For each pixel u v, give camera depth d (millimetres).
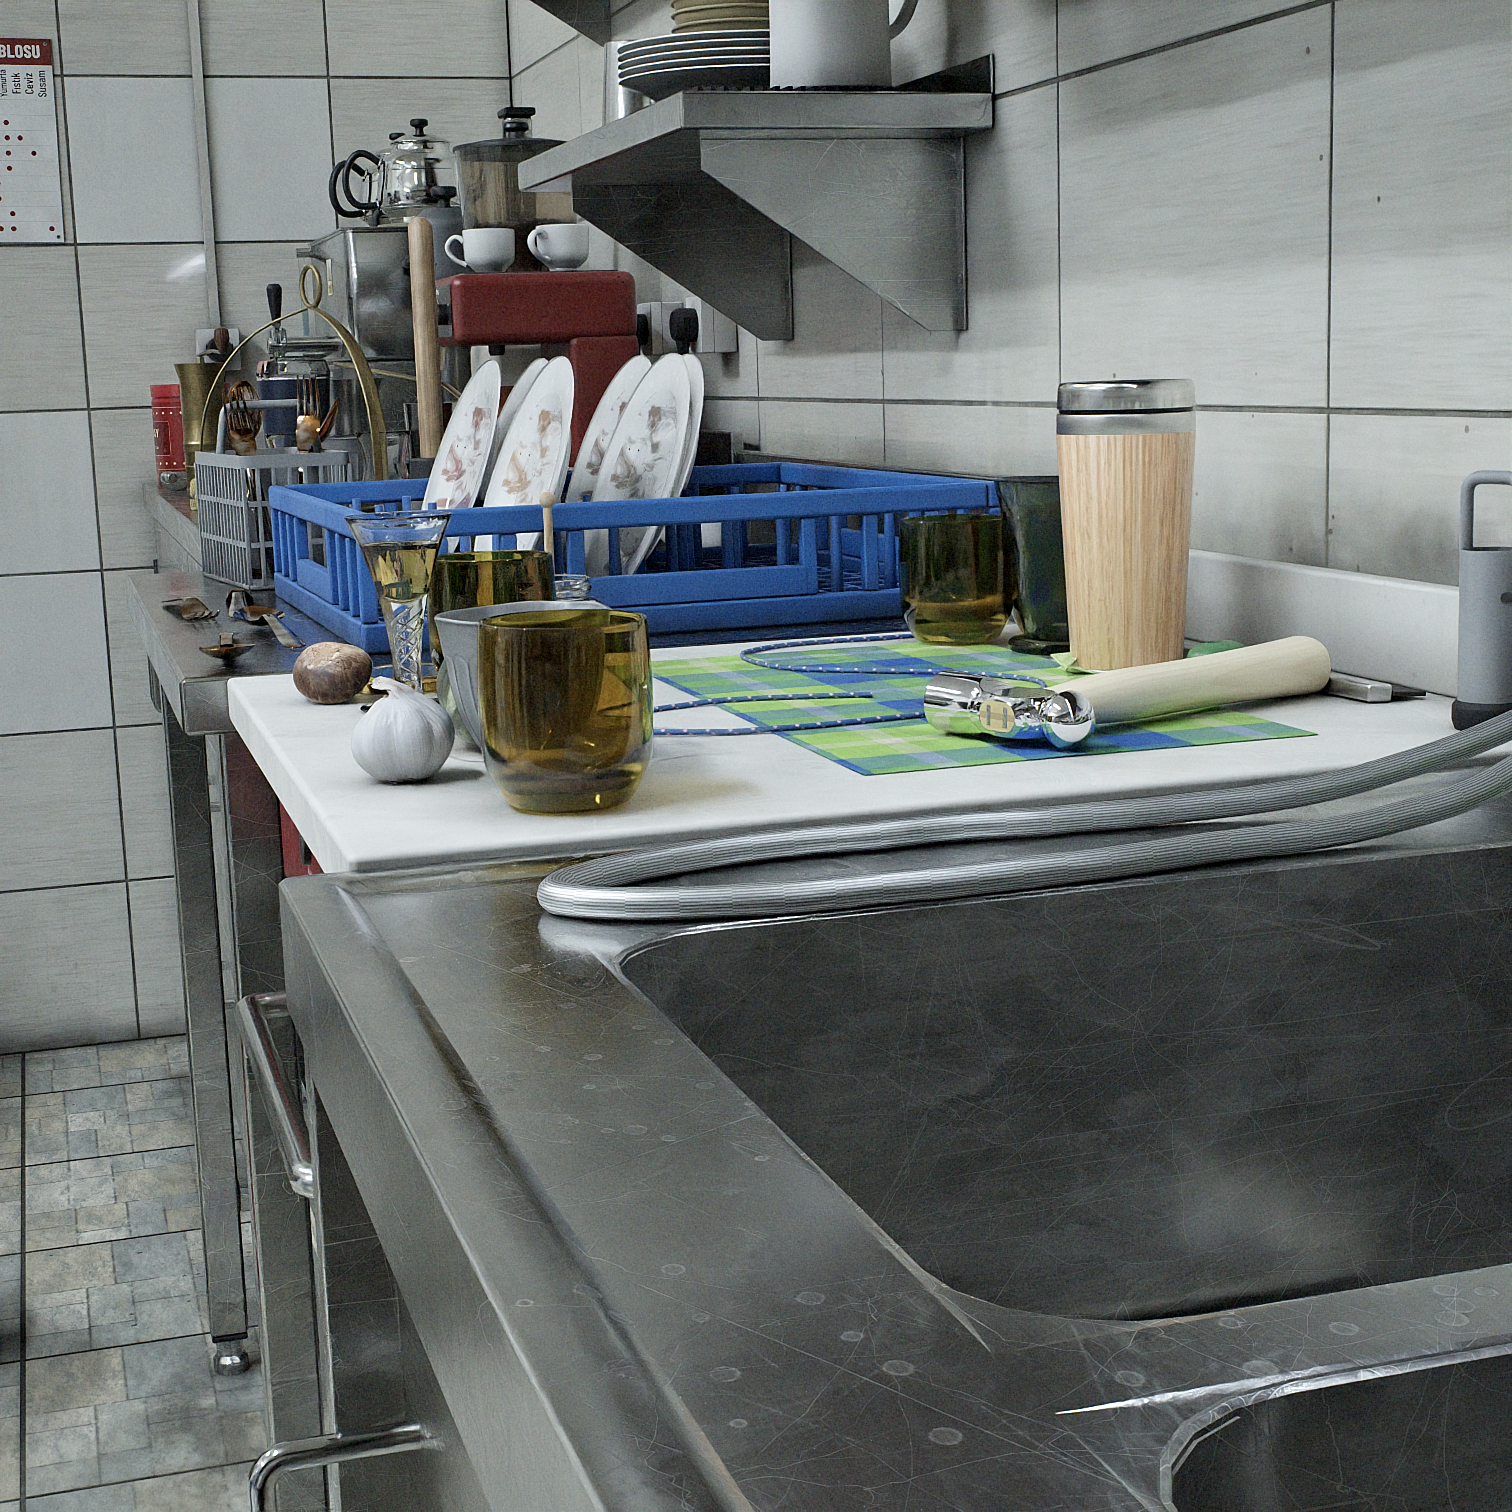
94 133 3522
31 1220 2962
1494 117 1269
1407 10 1339
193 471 3057
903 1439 449
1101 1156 925
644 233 2396
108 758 3672
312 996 848
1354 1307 503
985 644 1580
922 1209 904
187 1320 2631
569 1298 512
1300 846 948
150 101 3539
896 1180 899
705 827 1007
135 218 3558
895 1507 422
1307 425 1480
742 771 1128
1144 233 1672
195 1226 2922
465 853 976
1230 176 1548
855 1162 893
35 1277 2772
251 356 3642
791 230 1949
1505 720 1054
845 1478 434
